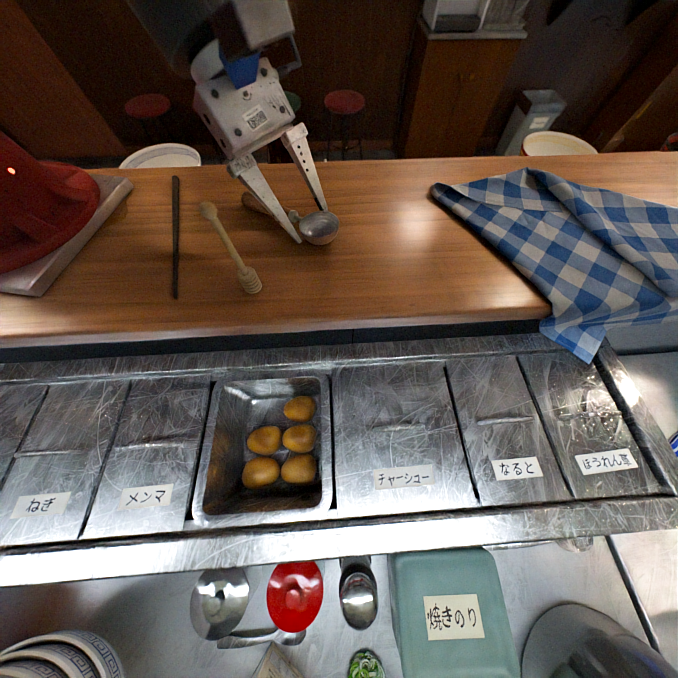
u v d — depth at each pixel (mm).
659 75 1707
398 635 281
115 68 1675
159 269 293
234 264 297
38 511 261
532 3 1537
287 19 168
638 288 283
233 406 354
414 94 1709
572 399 318
